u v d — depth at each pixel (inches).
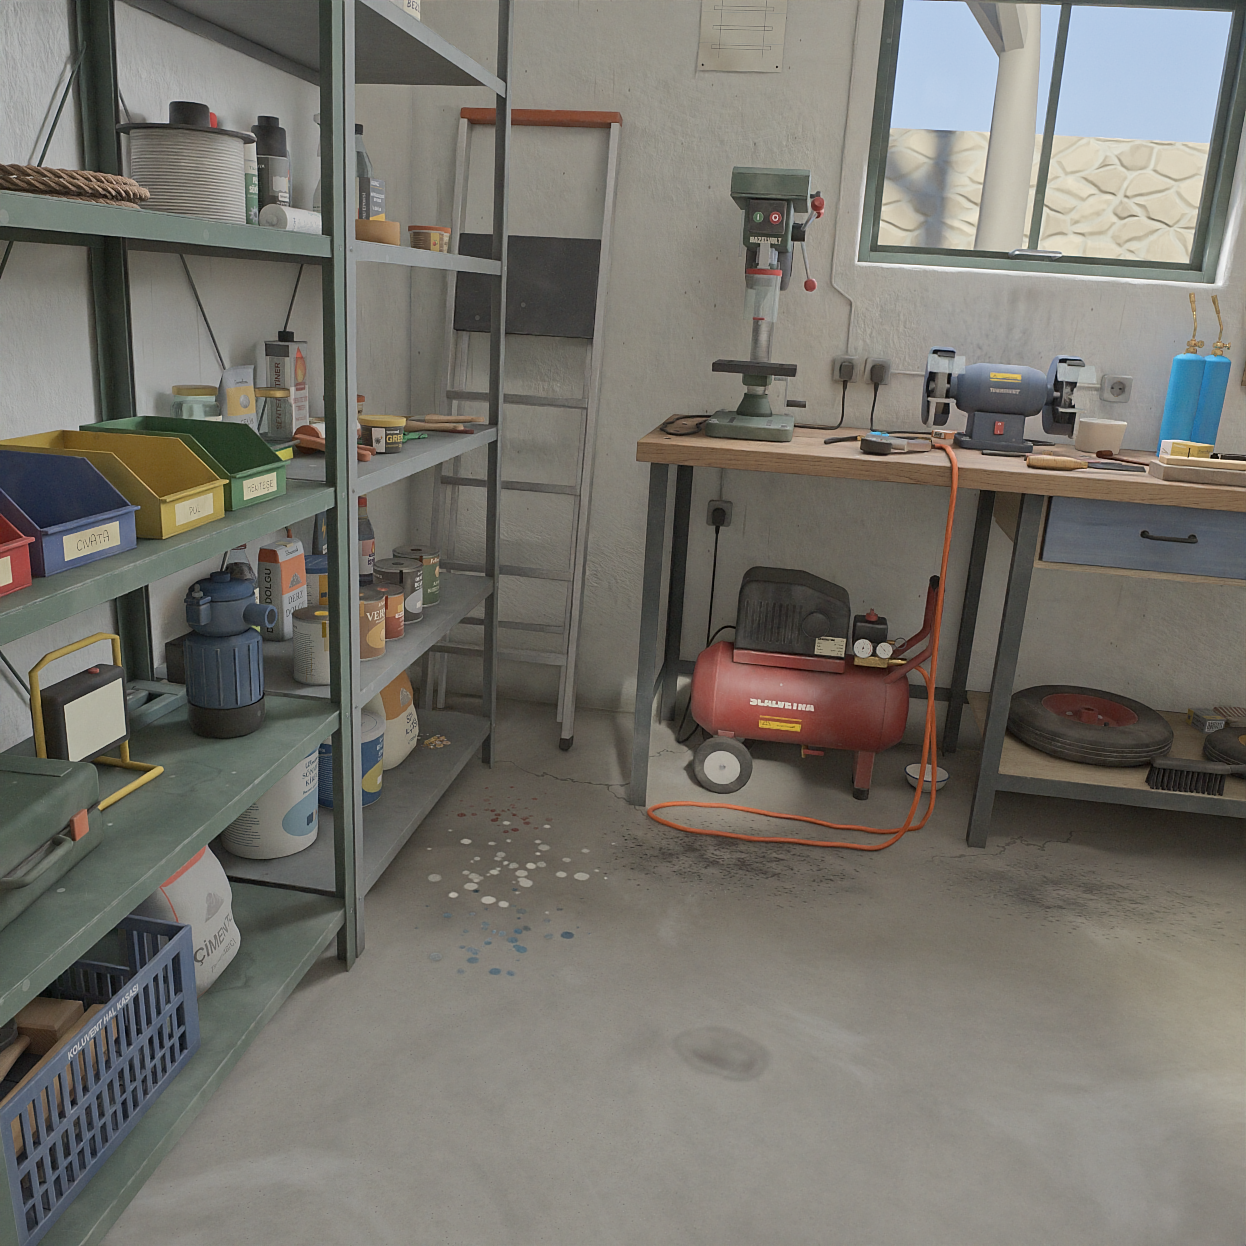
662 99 108.89
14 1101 44.79
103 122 63.87
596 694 127.79
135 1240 53.65
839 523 117.61
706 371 115.57
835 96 106.20
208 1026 62.06
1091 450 104.57
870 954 82.07
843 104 106.28
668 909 86.70
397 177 111.50
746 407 105.92
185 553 50.69
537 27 108.96
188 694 65.52
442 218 115.77
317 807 83.76
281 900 75.29
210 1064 59.03
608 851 95.26
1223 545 88.85
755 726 105.86
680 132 109.47
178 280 74.98
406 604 89.14
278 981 66.52
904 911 88.27
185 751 63.22
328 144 62.08
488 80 87.46
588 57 108.93
